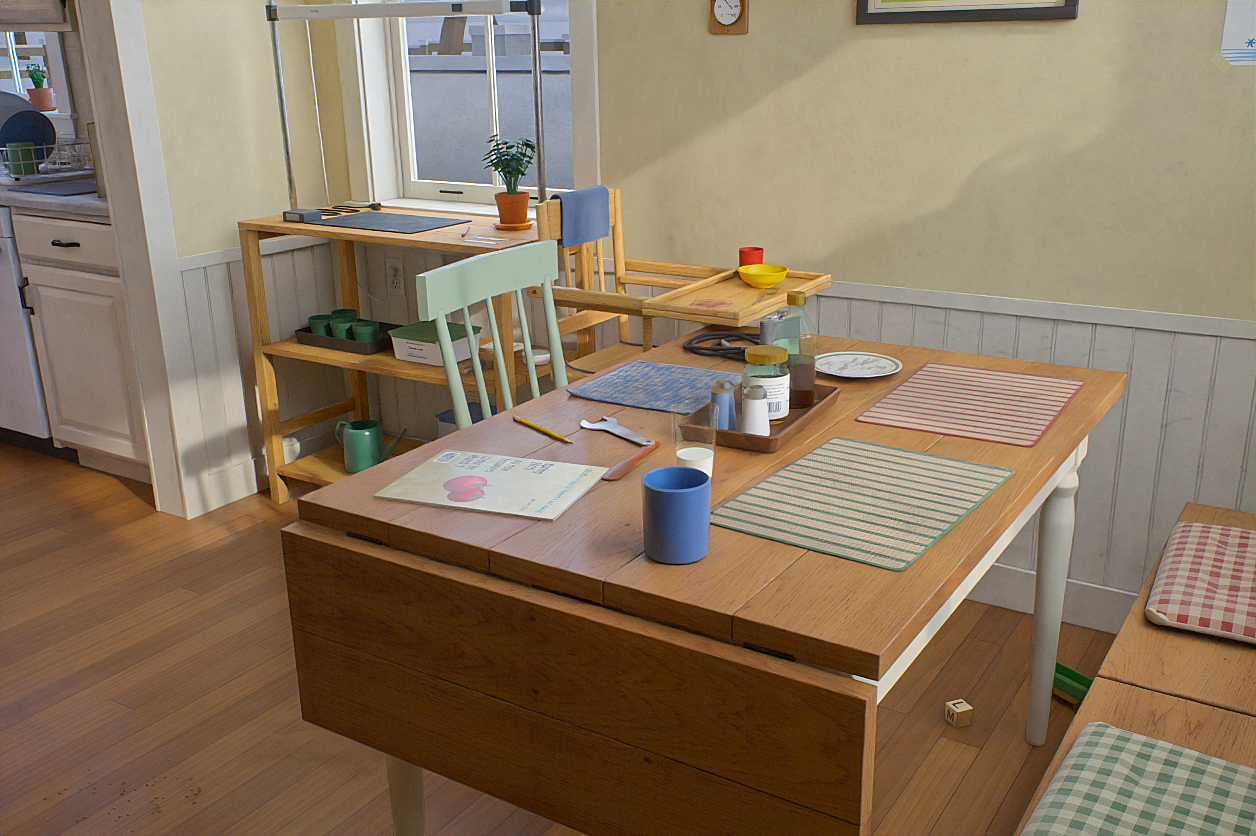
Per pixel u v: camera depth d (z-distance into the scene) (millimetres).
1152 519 2668
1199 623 1809
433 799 2216
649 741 1357
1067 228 2594
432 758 1577
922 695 2532
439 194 3685
